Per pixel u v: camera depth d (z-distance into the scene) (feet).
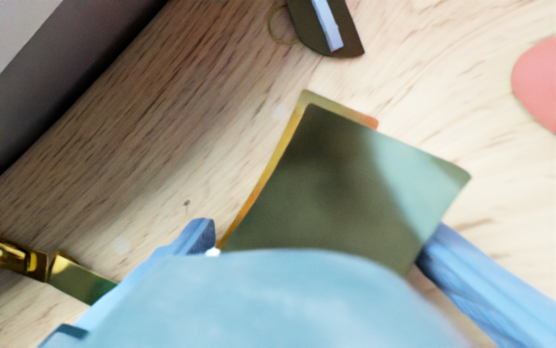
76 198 0.615
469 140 0.332
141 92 0.616
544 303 0.208
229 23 0.565
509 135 0.325
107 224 0.565
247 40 0.540
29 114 0.693
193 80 0.571
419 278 0.327
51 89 0.677
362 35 0.427
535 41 0.335
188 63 0.585
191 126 0.548
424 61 0.367
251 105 0.505
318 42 0.458
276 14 0.523
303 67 0.474
